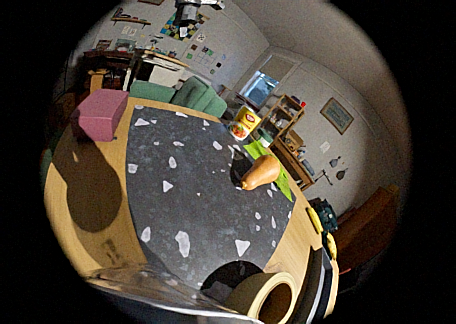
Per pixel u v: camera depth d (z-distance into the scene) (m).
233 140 0.330
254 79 2.459
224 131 0.338
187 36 1.090
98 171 0.062
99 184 0.057
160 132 0.166
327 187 1.376
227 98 3.020
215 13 0.760
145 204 0.085
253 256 0.106
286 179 0.402
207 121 0.316
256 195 0.209
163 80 0.828
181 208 0.109
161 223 0.083
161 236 0.073
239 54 1.933
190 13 0.096
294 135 1.576
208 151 0.215
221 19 0.937
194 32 1.062
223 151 0.250
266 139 0.473
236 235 0.121
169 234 0.080
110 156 0.082
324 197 1.398
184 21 0.120
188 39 1.160
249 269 0.087
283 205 0.246
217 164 0.204
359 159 0.893
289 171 1.941
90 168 0.054
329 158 1.372
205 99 0.582
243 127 0.333
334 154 1.297
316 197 1.517
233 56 1.940
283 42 1.353
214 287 0.054
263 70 2.150
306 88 1.527
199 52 1.533
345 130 1.076
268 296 0.053
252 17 0.918
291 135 1.631
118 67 0.797
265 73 2.127
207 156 0.203
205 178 0.163
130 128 0.126
